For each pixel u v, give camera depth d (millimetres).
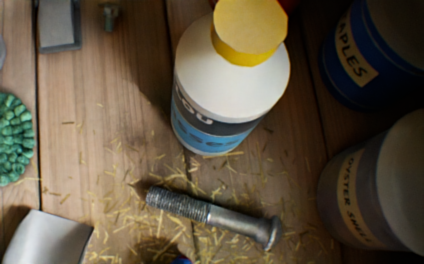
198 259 368
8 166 383
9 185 388
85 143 395
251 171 382
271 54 213
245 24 205
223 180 381
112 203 381
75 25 418
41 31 398
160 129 395
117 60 413
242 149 387
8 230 379
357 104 374
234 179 381
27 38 423
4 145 386
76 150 394
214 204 377
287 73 256
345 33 331
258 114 256
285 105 395
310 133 388
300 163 381
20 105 394
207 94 250
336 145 384
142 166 388
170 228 374
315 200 373
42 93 409
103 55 415
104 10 409
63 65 414
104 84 408
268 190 377
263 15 206
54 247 372
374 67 309
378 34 281
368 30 292
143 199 381
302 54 406
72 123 399
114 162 390
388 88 322
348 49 330
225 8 209
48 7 399
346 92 370
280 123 391
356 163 298
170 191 366
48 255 370
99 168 389
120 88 406
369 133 385
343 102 388
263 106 251
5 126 392
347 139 385
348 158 322
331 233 362
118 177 387
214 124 276
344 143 384
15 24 428
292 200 373
